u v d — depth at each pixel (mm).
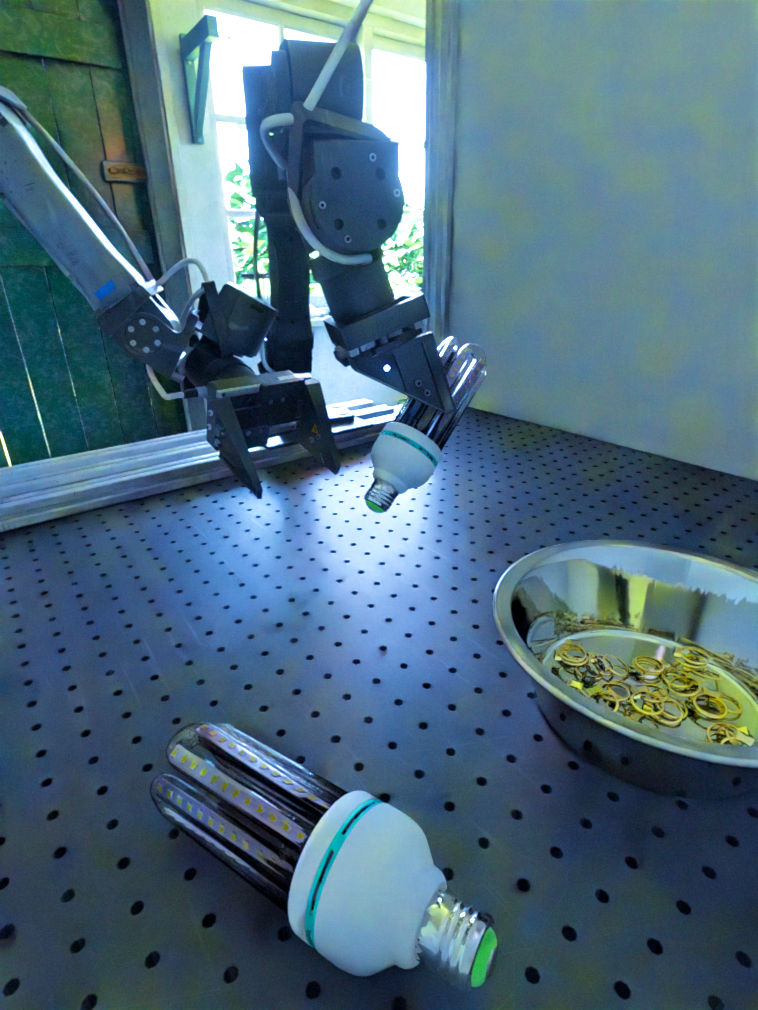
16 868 264
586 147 772
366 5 324
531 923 238
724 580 382
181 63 1605
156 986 219
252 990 218
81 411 1952
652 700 345
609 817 283
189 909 246
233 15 1747
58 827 283
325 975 222
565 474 739
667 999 212
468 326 1042
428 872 214
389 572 513
